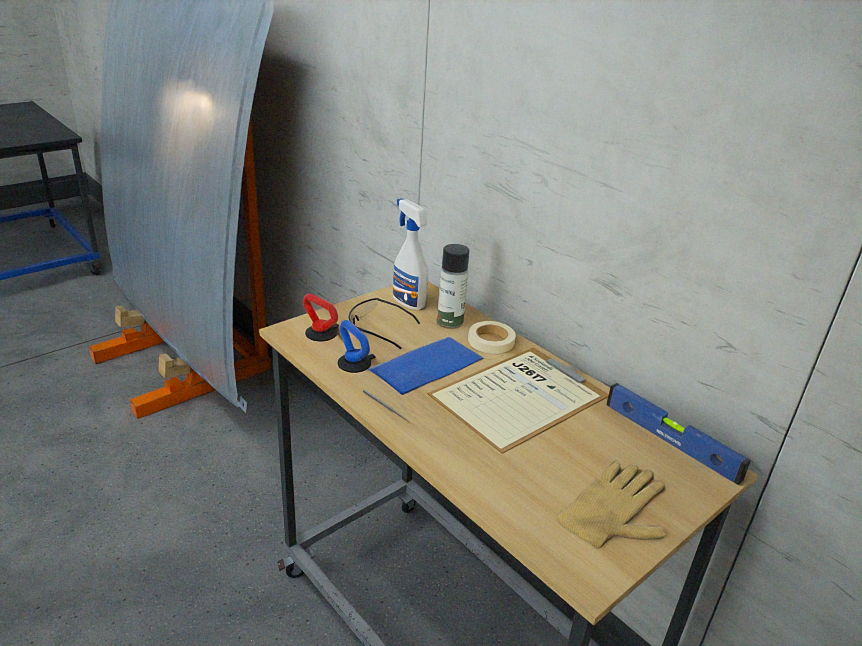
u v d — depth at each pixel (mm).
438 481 1247
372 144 2053
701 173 1298
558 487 1252
